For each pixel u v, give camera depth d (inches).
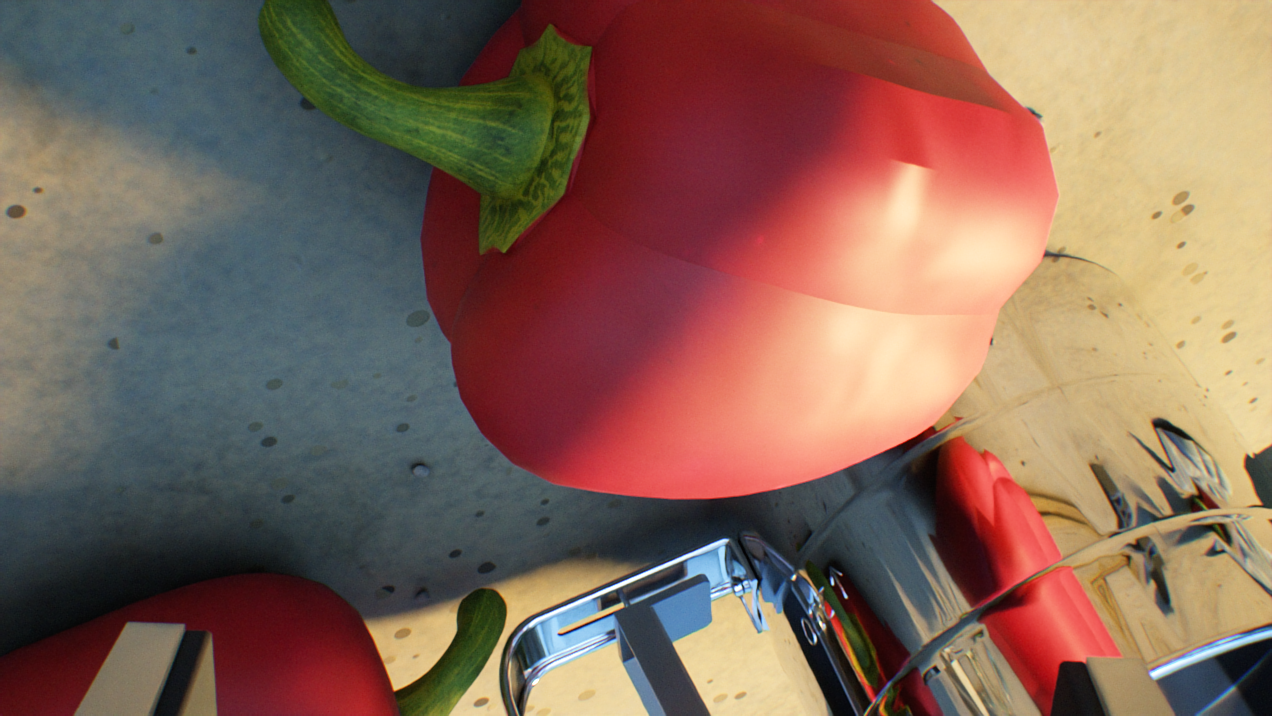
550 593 14.59
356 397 11.97
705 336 8.32
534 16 9.16
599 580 14.71
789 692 17.44
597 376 8.26
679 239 8.24
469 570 13.93
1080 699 5.06
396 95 8.76
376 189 10.65
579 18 8.75
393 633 14.19
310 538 12.91
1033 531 11.88
